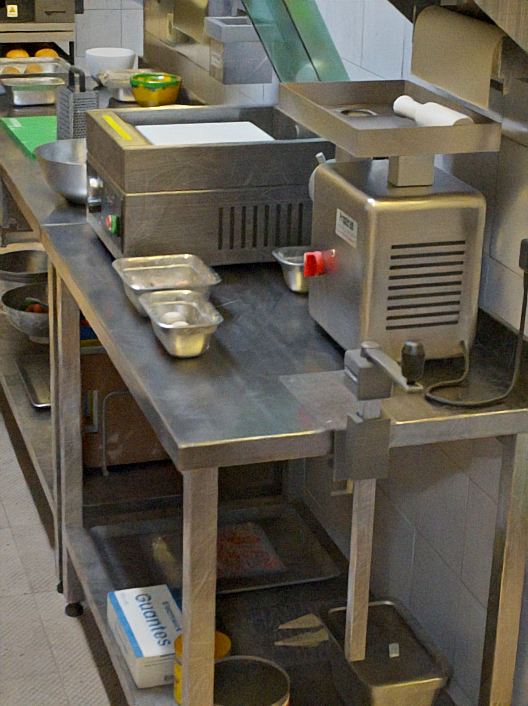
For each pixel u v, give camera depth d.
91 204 2.743
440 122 2.177
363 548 2.077
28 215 3.083
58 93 3.341
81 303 2.578
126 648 2.632
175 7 3.774
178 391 2.153
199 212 2.620
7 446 4.026
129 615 2.684
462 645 2.595
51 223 2.960
